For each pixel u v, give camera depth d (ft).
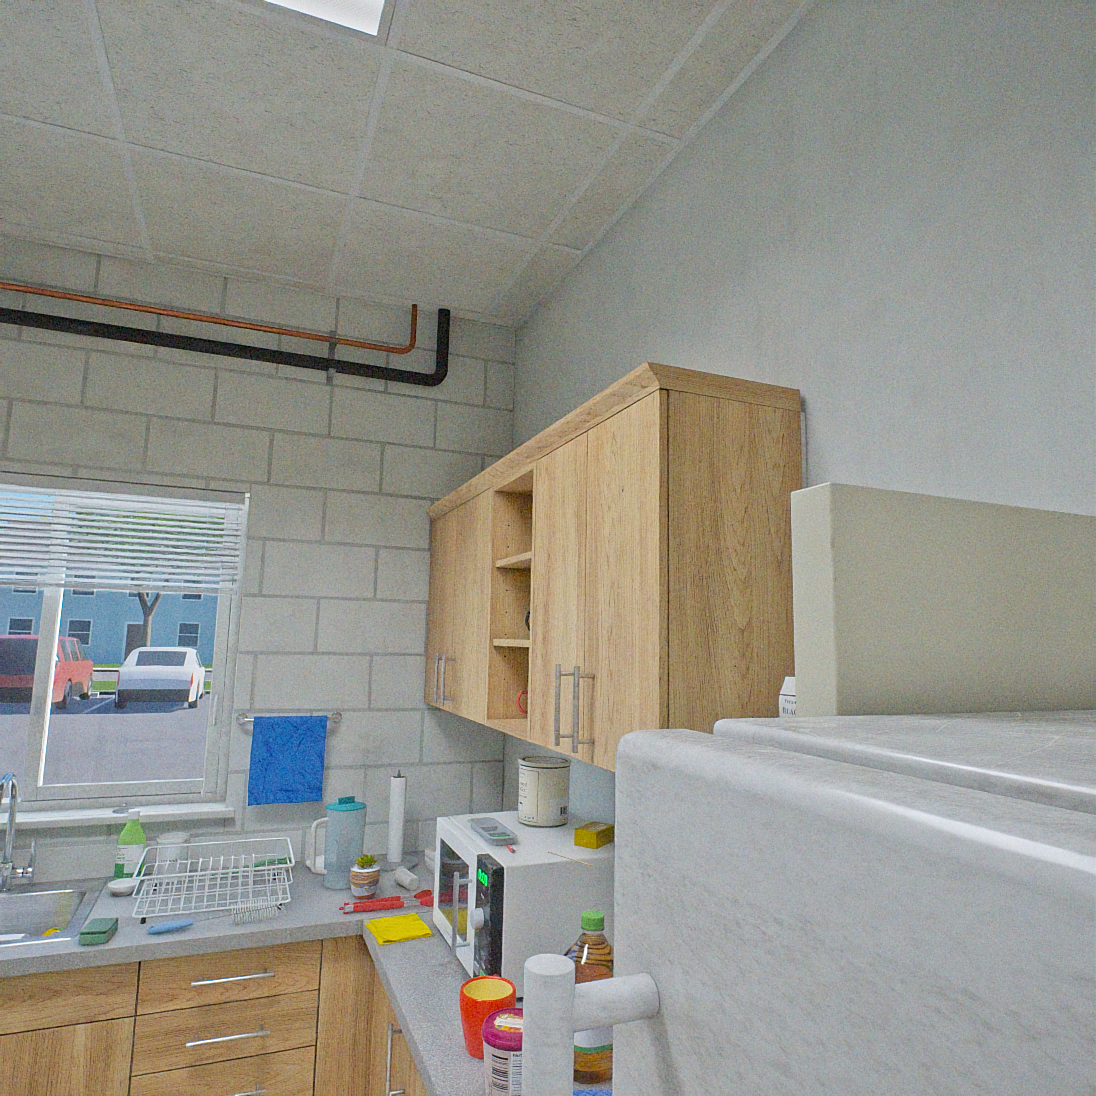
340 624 8.975
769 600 4.461
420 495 9.545
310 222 7.755
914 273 4.030
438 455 9.702
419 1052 4.616
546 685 5.600
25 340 8.074
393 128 6.284
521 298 9.374
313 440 9.117
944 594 1.696
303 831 8.544
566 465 5.550
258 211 7.570
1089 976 0.549
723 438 4.476
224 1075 6.313
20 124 6.317
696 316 6.044
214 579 8.599
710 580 4.318
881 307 4.230
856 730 1.214
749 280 5.412
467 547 7.883
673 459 4.321
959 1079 0.638
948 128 3.889
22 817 7.595
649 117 6.088
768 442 4.604
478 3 5.026
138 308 8.330
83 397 8.223
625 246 7.348
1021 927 0.599
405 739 9.105
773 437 4.624
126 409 8.366
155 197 7.355
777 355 5.057
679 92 5.802
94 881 7.571
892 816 0.732
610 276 7.620
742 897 0.923
